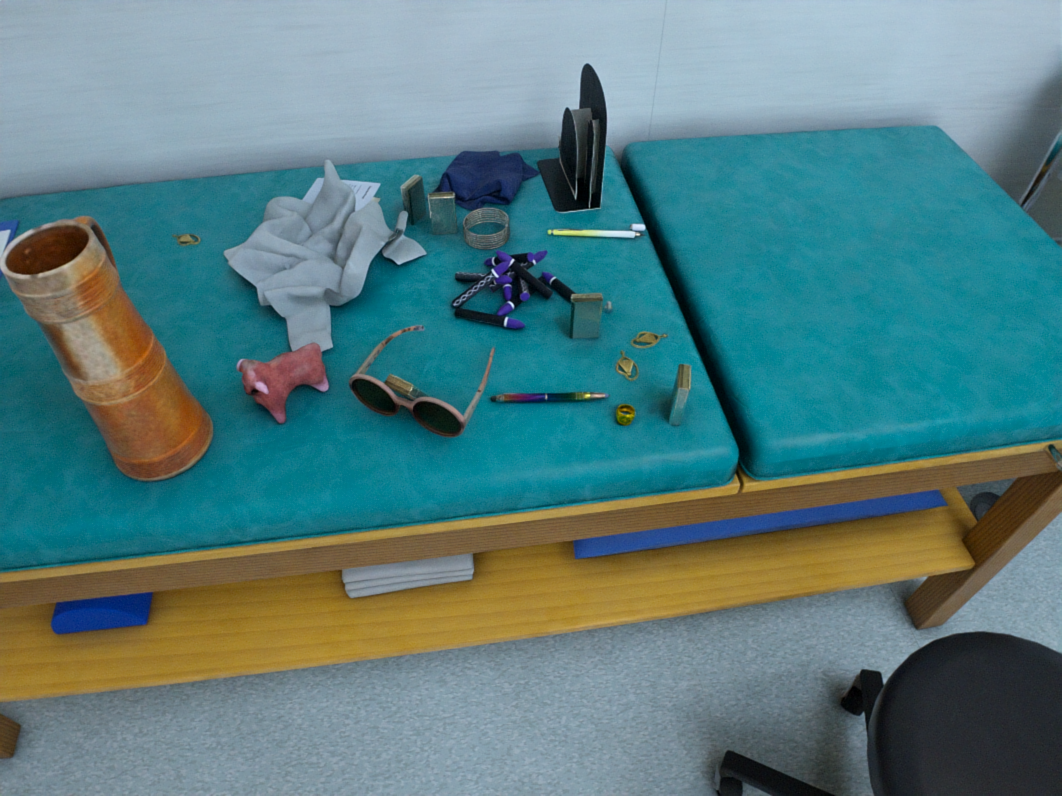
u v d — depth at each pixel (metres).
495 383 0.851
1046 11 1.177
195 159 1.168
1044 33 1.208
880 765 0.773
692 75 1.187
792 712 1.287
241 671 1.079
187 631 1.118
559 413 0.823
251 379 0.756
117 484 0.757
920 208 1.094
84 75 1.038
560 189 1.117
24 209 1.095
